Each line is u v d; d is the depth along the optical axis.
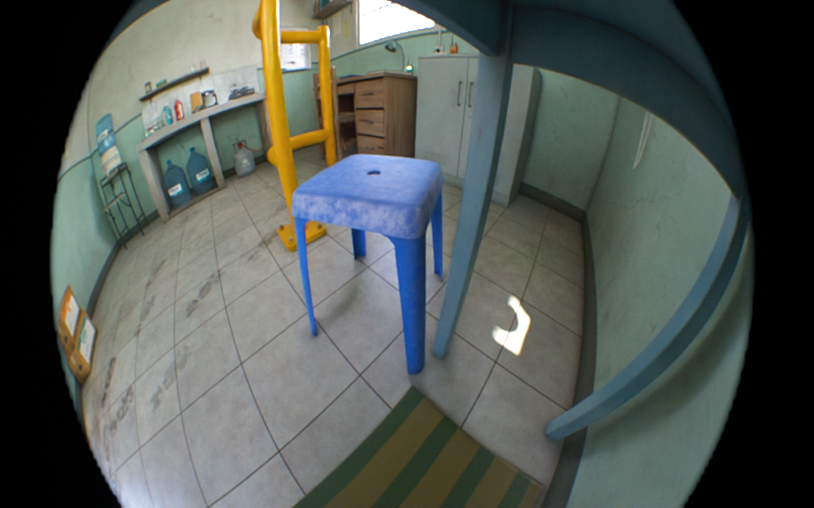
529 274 0.843
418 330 0.461
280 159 0.765
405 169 0.486
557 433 0.349
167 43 0.626
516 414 0.443
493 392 0.495
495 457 0.367
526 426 0.415
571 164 1.150
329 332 0.632
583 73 0.129
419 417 0.453
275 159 0.807
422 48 1.475
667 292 0.204
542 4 0.110
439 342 0.537
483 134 0.242
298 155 2.446
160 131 0.900
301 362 0.548
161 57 0.661
